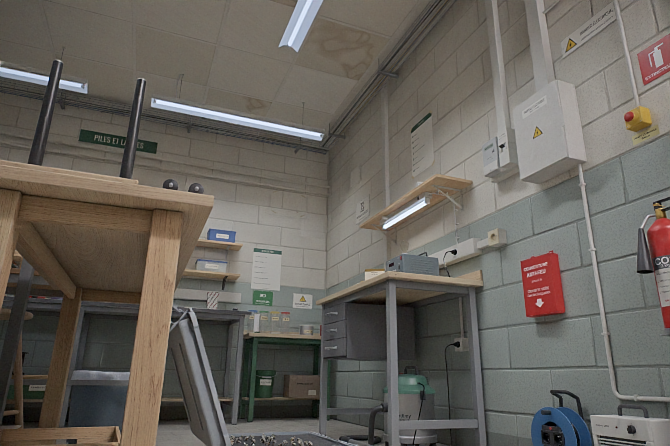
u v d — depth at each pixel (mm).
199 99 4577
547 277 2184
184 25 3614
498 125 2669
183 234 1258
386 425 2603
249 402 4077
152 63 4059
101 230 1233
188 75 4214
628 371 1819
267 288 4825
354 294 2932
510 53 2717
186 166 4870
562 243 2193
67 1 3397
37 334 3977
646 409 1625
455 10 3335
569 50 2298
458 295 2791
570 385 2053
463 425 2445
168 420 4090
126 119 4773
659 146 1819
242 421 4093
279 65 4061
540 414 2003
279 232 5048
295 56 3941
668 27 1851
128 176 1258
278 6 3415
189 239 1303
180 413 4211
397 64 3873
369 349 3019
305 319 4887
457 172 3058
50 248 1417
